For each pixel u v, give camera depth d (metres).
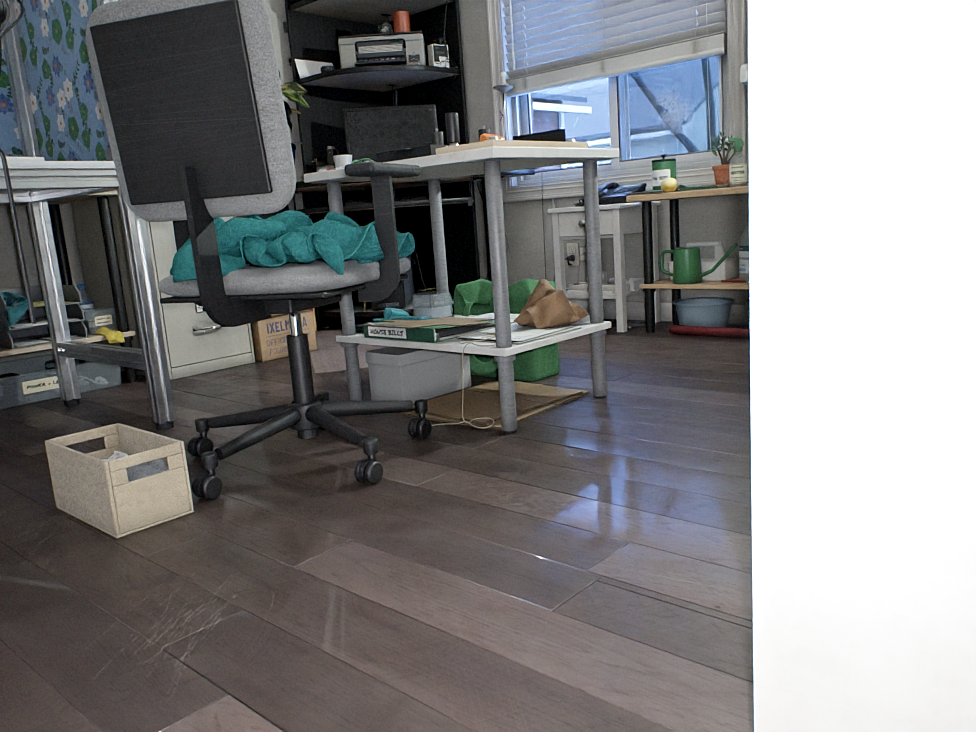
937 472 0.554
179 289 1.702
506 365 1.968
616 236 3.375
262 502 1.628
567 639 1.029
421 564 1.284
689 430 1.916
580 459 1.756
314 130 4.200
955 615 0.563
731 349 2.885
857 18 0.535
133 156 1.579
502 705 0.902
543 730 0.854
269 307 1.745
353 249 1.638
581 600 1.129
